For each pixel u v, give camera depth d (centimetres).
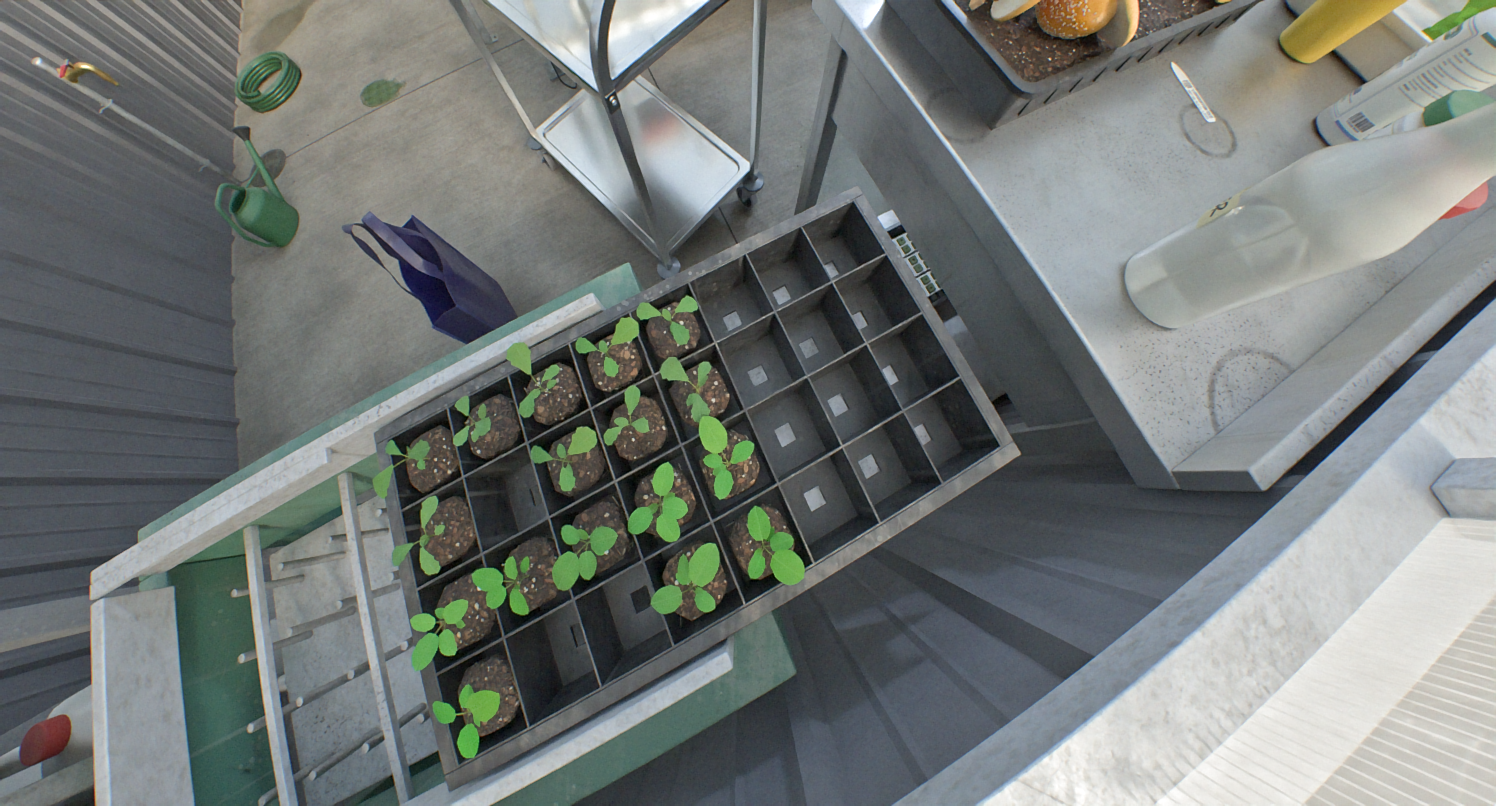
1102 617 26.6
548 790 27.7
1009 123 40.5
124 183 112.8
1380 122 35.2
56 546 76.2
